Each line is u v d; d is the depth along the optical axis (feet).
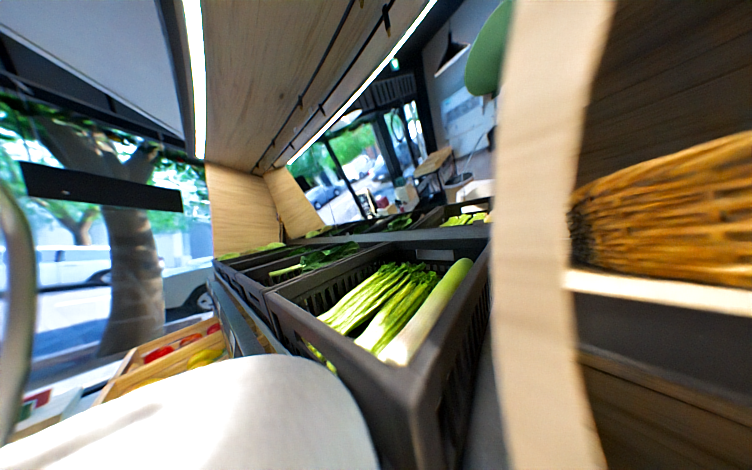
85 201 4.361
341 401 0.438
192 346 2.910
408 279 1.245
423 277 1.218
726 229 0.418
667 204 0.461
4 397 0.458
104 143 8.434
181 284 11.153
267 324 1.263
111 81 3.868
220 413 0.529
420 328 0.680
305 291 1.090
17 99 4.167
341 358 0.433
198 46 1.767
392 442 0.396
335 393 0.460
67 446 0.481
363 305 1.003
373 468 0.318
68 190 4.280
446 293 0.878
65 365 7.705
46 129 7.169
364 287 1.268
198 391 0.549
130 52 3.305
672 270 0.476
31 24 3.286
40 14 3.140
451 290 0.905
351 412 0.405
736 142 0.407
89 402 4.365
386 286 1.155
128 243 8.034
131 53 3.315
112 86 3.968
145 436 0.503
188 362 2.773
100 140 8.403
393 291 1.109
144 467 0.483
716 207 0.419
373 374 0.352
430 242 1.516
